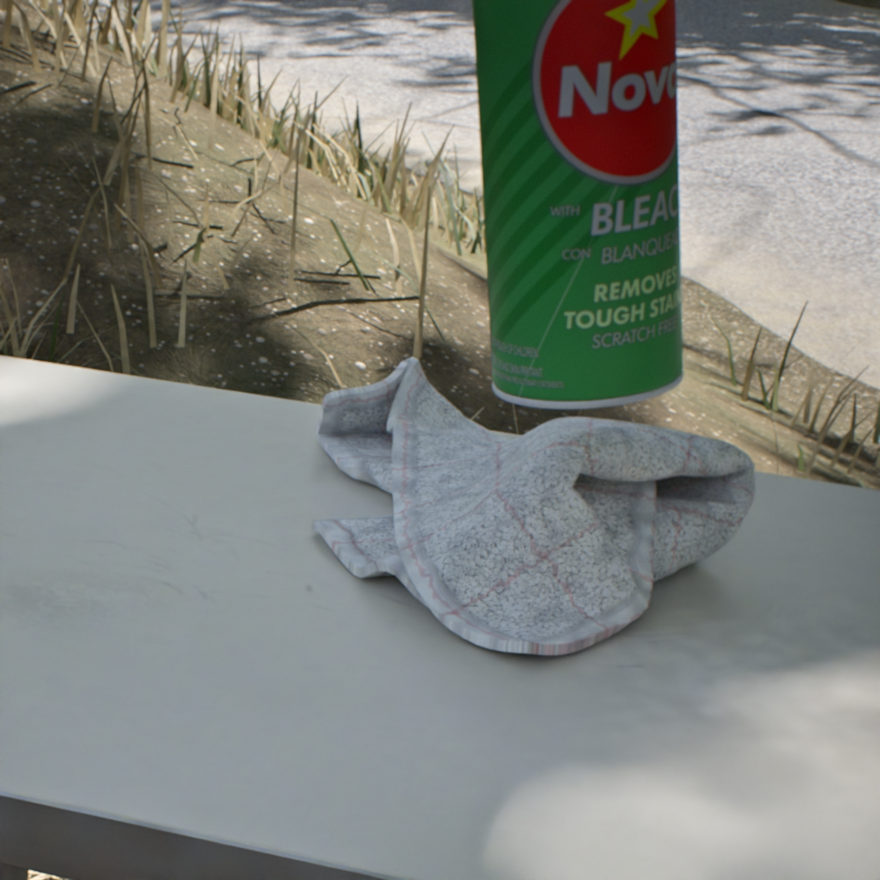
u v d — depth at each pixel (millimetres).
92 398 1117
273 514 976
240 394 1134
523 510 859
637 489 913
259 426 1088
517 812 731
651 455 894
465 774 755
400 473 956
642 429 905
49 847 730
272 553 934
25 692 798
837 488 1042
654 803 741
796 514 1006
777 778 762
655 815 733
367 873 692
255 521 967
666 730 793
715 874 699
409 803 733
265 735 775
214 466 1031
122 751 759
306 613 876
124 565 914
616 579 868
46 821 726
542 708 805
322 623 868
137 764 750
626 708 809
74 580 897
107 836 720
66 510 969
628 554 895
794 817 736
